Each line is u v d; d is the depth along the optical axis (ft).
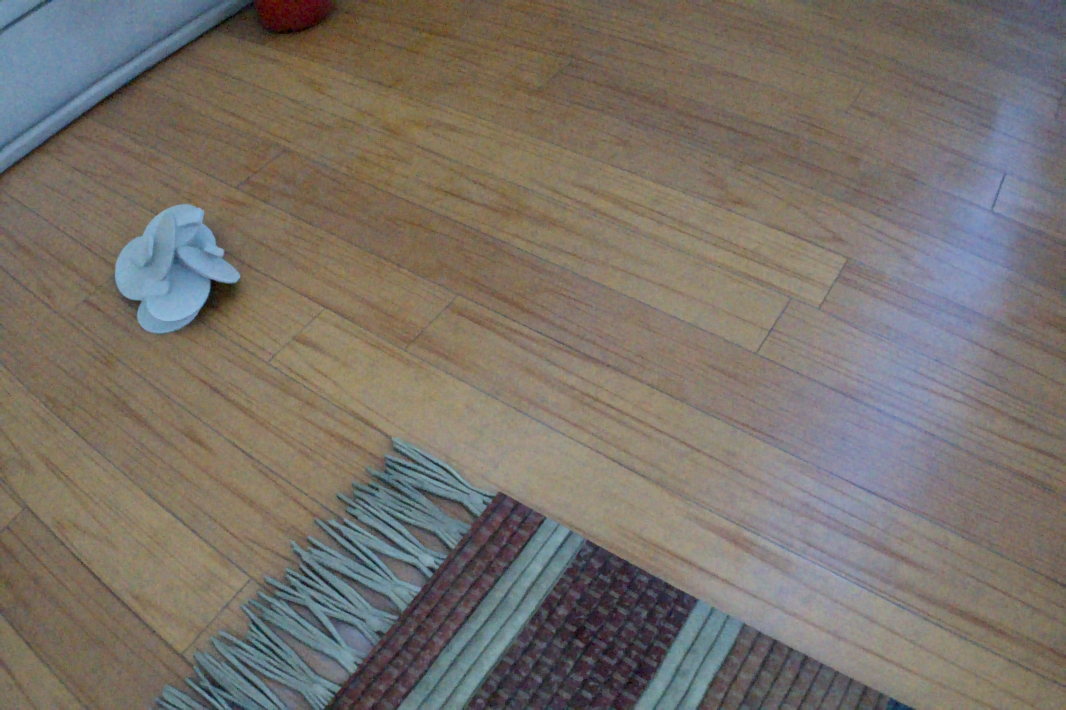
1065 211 1.986
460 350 1.788
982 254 1.897
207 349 1.826
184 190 2.202
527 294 1.882
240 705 1.302
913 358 1.709
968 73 2.407
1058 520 1.436
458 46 2.588
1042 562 1.386
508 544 1.473
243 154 2.288
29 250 2.092
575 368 1.741
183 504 1.571
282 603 1.422
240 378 1.768
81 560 1.494
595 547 1.461
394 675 1.326
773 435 1.609
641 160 2.168
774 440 1.601
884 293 1.831
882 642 1.325
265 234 2.062
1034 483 1.493
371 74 2.511
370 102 2.411
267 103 2.449
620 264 1.927
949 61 2.452
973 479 1.512
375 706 1.292
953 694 1.251
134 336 1.864
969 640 1.309
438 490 1.551
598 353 1.763
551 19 2.670
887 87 2.358
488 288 1.900
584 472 1.581
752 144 2.195
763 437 1.607
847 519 1.481
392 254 1.988
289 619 1.398
